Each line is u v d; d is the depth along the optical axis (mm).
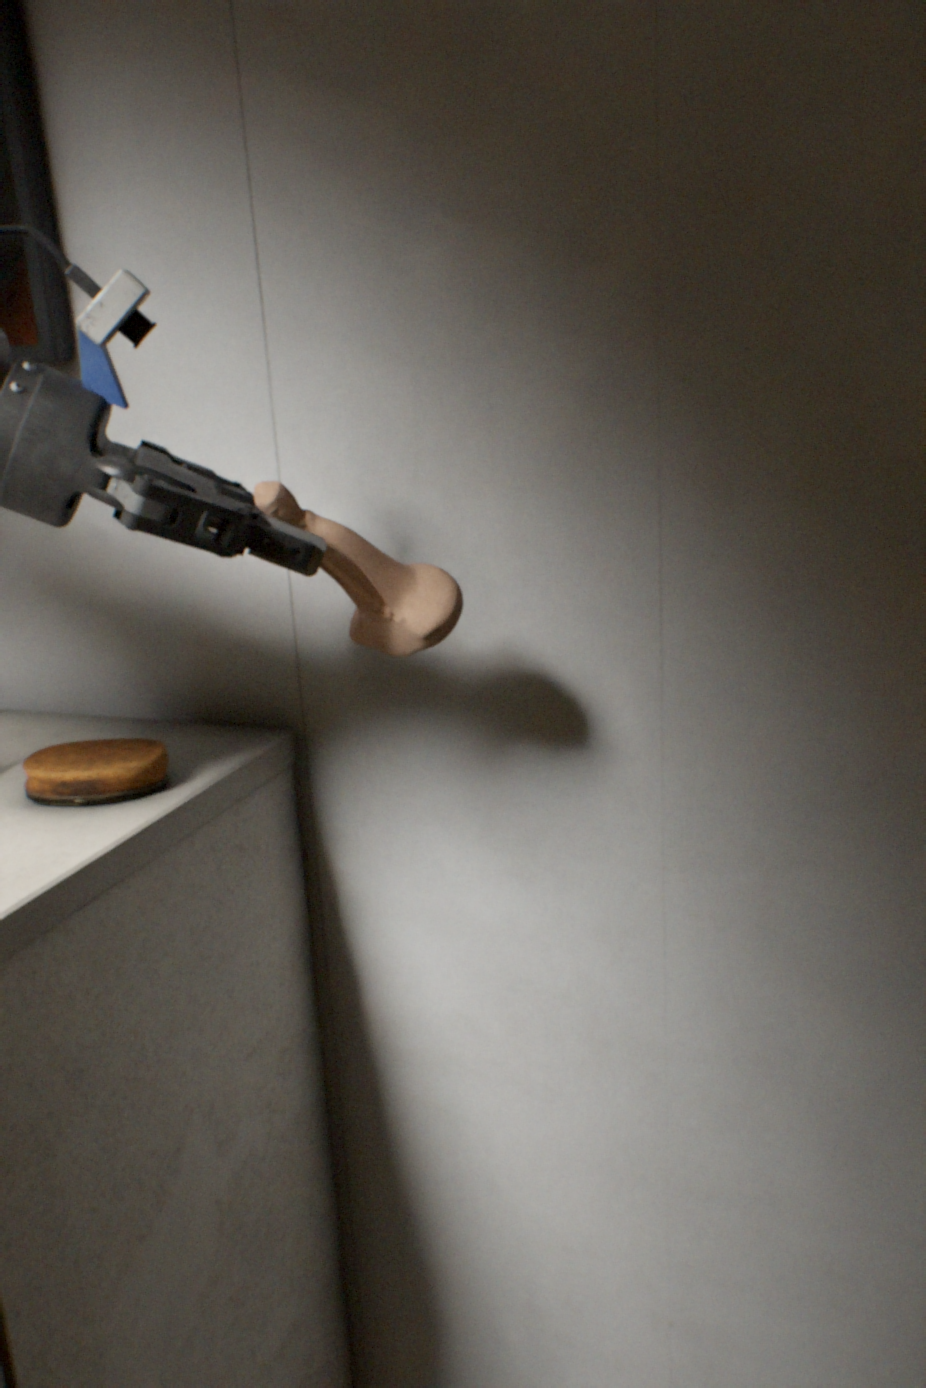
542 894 827
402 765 839
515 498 754
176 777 775
